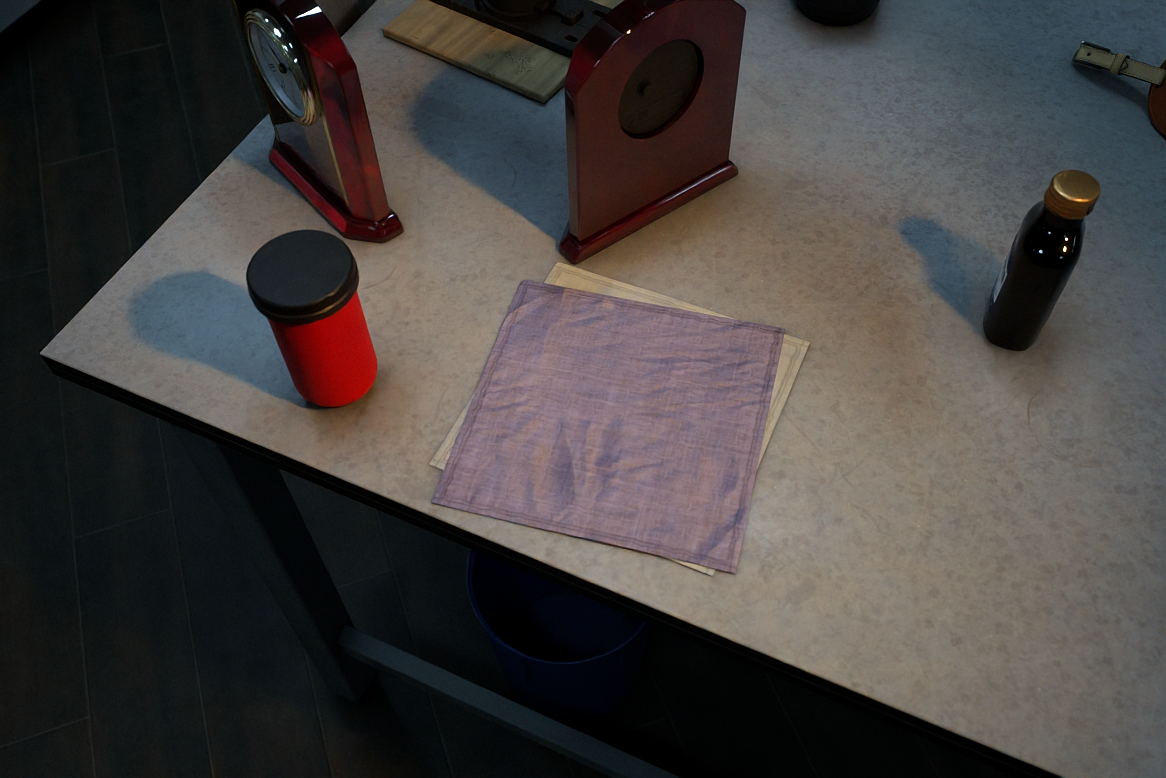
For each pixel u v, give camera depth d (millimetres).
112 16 2426
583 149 766
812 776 1384
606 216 838
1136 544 690
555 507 715
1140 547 689
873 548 693
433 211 890
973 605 668
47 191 2084
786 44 1012
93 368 799
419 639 1510
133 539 1618
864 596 674
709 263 847
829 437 746
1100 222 862
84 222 2030
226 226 885
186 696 1469
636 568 689
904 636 657
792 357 786
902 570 684
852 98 962
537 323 811
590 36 724
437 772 1399
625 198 837
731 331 801
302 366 719
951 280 829
